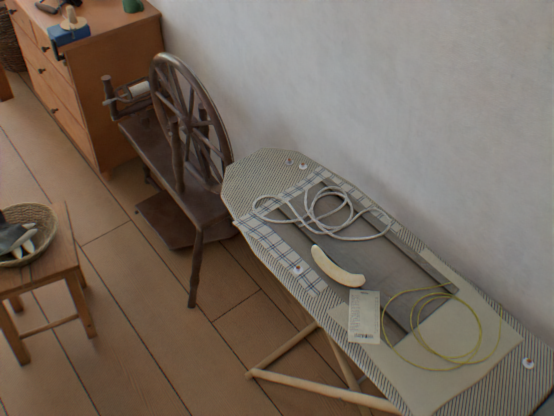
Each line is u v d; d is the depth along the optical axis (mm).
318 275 1545
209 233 2617
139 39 2655
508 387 1330
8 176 2953
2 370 2202
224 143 1979
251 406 2121
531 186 1371
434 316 1461
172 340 2307
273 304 2437
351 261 1577
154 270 2550
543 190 1348
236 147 2599
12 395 2133
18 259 1951
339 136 1920
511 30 1245
